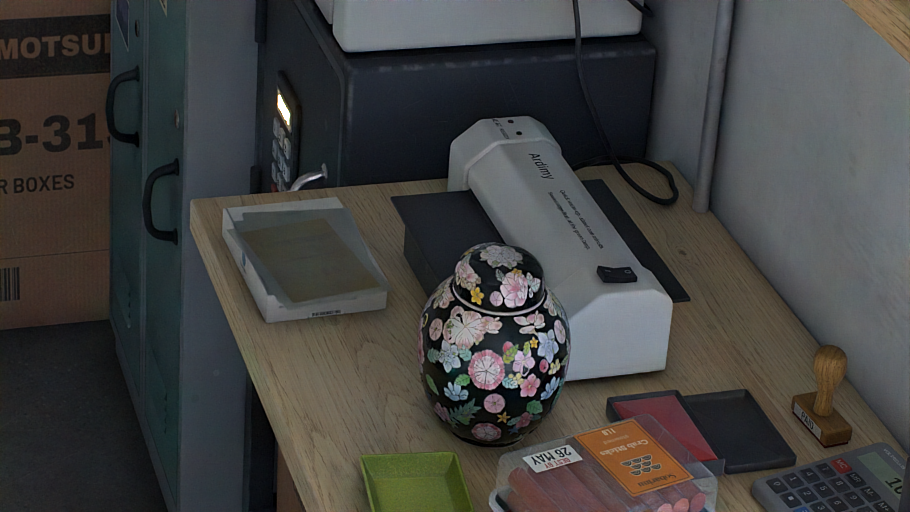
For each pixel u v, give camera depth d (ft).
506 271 6.235
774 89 7.273
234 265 7.182
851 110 6.786
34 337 11.561
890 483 6.329
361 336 6.880
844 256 6.895
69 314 11.684
